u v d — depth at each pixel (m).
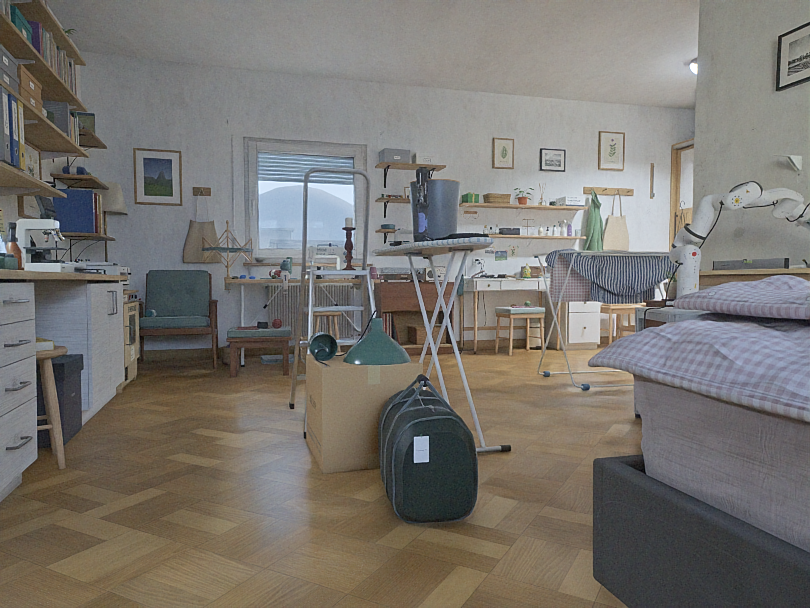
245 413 3.233
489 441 2.665
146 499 1.978
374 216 5.981
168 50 5.167
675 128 6.907
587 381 4.260
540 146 6.453
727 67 3.725
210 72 5.510
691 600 1.050
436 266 6.182
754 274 2.909
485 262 6.331
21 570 1.514
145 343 5.446
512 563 1.525
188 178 5.491
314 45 5.024
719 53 3.785
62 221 4.349
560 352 5.977
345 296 5.801
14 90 2.903
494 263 6.360
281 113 5.695
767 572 0.902
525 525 1.758
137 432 2.845
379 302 5.630
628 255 4.004
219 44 5.023
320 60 5.360
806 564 0.849
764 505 0.955
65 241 4.653
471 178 6.250
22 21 3.070
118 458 2.434
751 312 1.099
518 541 1.651
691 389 1.003
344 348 5.931
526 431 2.844
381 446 2.048
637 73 5.736
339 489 2.055
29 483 2.151
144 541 1.663
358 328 5.980
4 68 2.776
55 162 4.442
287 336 4.494
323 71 5.636
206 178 5.533
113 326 3.488
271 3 4.284
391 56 5.261
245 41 4.954
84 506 1.925
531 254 6.475
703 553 1.020
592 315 6.160
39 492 2.059
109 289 3.391
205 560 1.546
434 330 5.788
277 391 3.871
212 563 1.530
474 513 1.845
